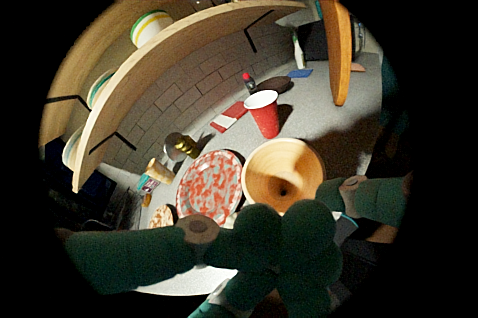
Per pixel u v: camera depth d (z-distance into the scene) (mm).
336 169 120
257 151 130
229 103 558
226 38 328
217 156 298
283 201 116
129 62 119
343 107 158
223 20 163
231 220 145
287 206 88
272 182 149
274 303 269
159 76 322
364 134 99
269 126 214
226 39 332
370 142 84
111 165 401
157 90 362
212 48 344
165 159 571
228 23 194
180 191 293
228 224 141
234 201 185
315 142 173
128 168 473
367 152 85
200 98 478
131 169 486
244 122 361
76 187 143
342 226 301
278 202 112
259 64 474
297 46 329
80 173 150
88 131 130
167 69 319
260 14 173
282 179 149
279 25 319
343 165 113
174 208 286
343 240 249
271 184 148
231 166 246
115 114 230
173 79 368
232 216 151
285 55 476
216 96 506
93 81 166
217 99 518
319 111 204
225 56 391
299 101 270
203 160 325
